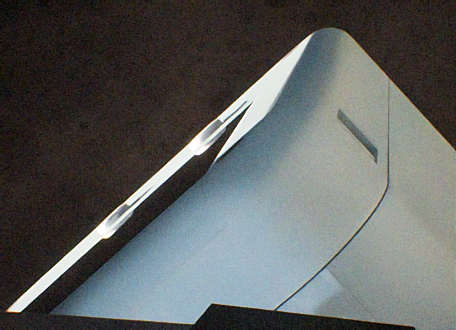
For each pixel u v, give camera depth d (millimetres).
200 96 1508
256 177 106
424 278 110
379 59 1461
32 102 1563
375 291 107
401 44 1458
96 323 66
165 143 1507
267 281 107
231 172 107
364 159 115
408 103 178
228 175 107
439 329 109
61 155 1538
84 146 1533
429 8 1459
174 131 1507
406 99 180
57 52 1568
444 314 110
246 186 106
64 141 1541
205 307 108
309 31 1490
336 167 109
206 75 1512
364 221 109
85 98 1546
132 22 1551
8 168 1552
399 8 1468
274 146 107
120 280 110
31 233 1527
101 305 111
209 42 1519
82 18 1569
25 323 64
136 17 1551
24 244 1527
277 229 106
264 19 1507
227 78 1504
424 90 1440
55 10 1581
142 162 1510
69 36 1569
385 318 107
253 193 105
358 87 147
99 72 1548
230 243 106
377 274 108
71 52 1563
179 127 1507
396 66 1454
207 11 1528
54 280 166
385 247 109
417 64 1449
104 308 111
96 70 1550
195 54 1521
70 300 115
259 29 1506
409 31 1459
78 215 1517
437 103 1433
